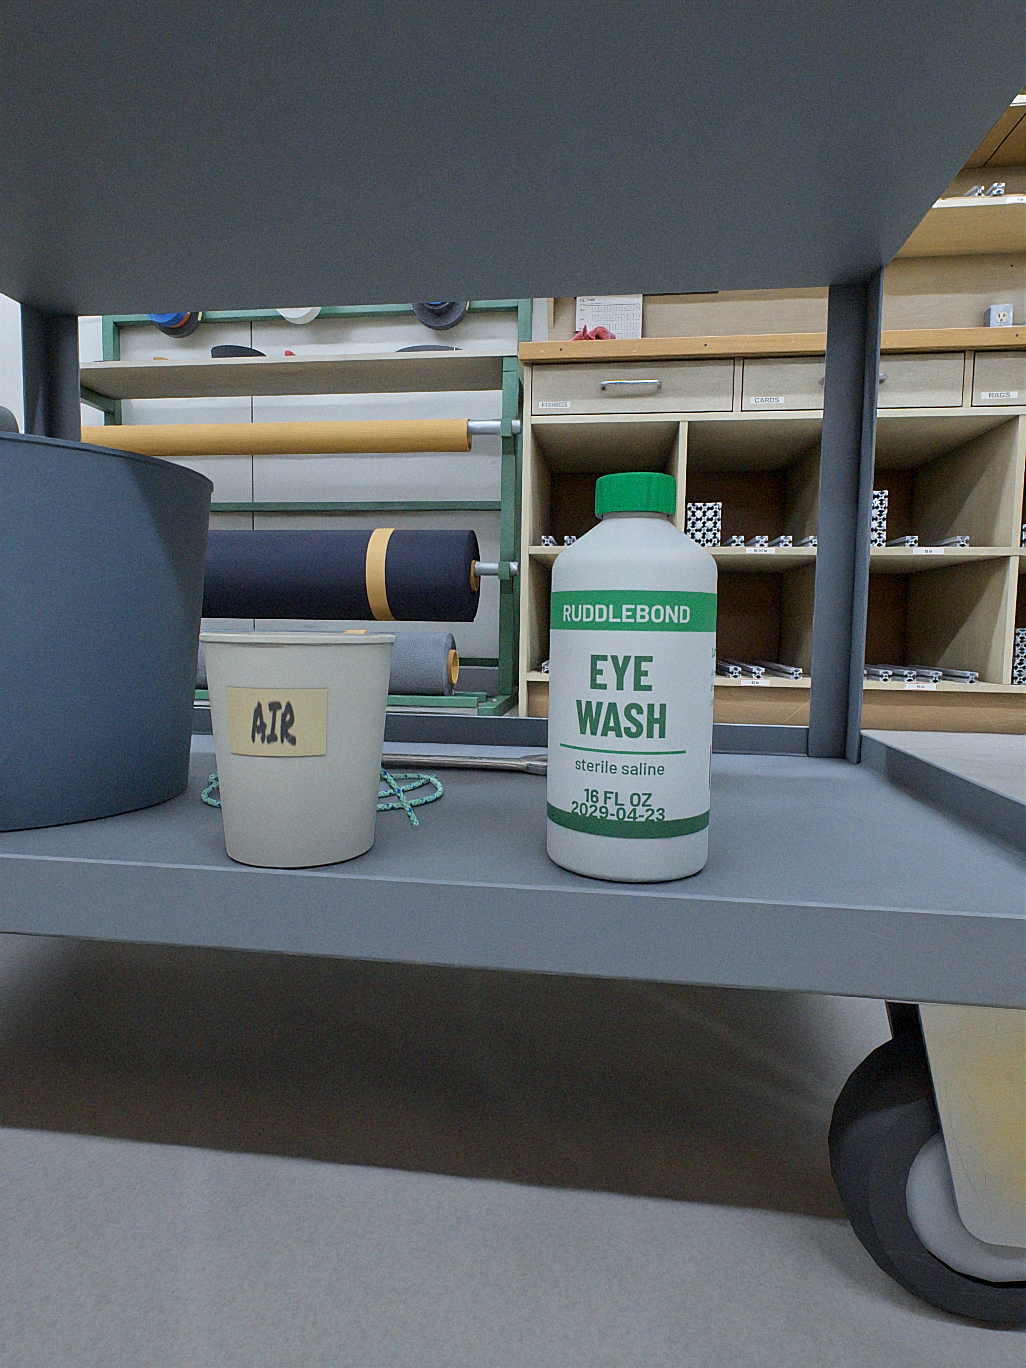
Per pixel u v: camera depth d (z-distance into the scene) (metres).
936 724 1.816
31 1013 0.460
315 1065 0.410
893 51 0.360
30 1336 0.253
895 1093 0.259
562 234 0.533
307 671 0.313
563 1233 0.300
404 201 0.495
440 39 0.357
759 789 0.503
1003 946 0.220
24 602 0.363
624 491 0.320
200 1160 0.337
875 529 1.775
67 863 0.257
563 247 0.552
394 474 2.520
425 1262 0.285
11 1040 0.430
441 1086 0.393
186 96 0.398
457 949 0.241
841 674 0.625
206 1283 0.275
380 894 0.243
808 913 0.226
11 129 0.428
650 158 0.445
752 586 2.383
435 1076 0.402
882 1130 0.258
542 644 2.298
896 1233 0.259
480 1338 0.255
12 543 0.357
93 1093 0.383
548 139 0.429
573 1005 0.479
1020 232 2.106
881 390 1.732
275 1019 0.457
